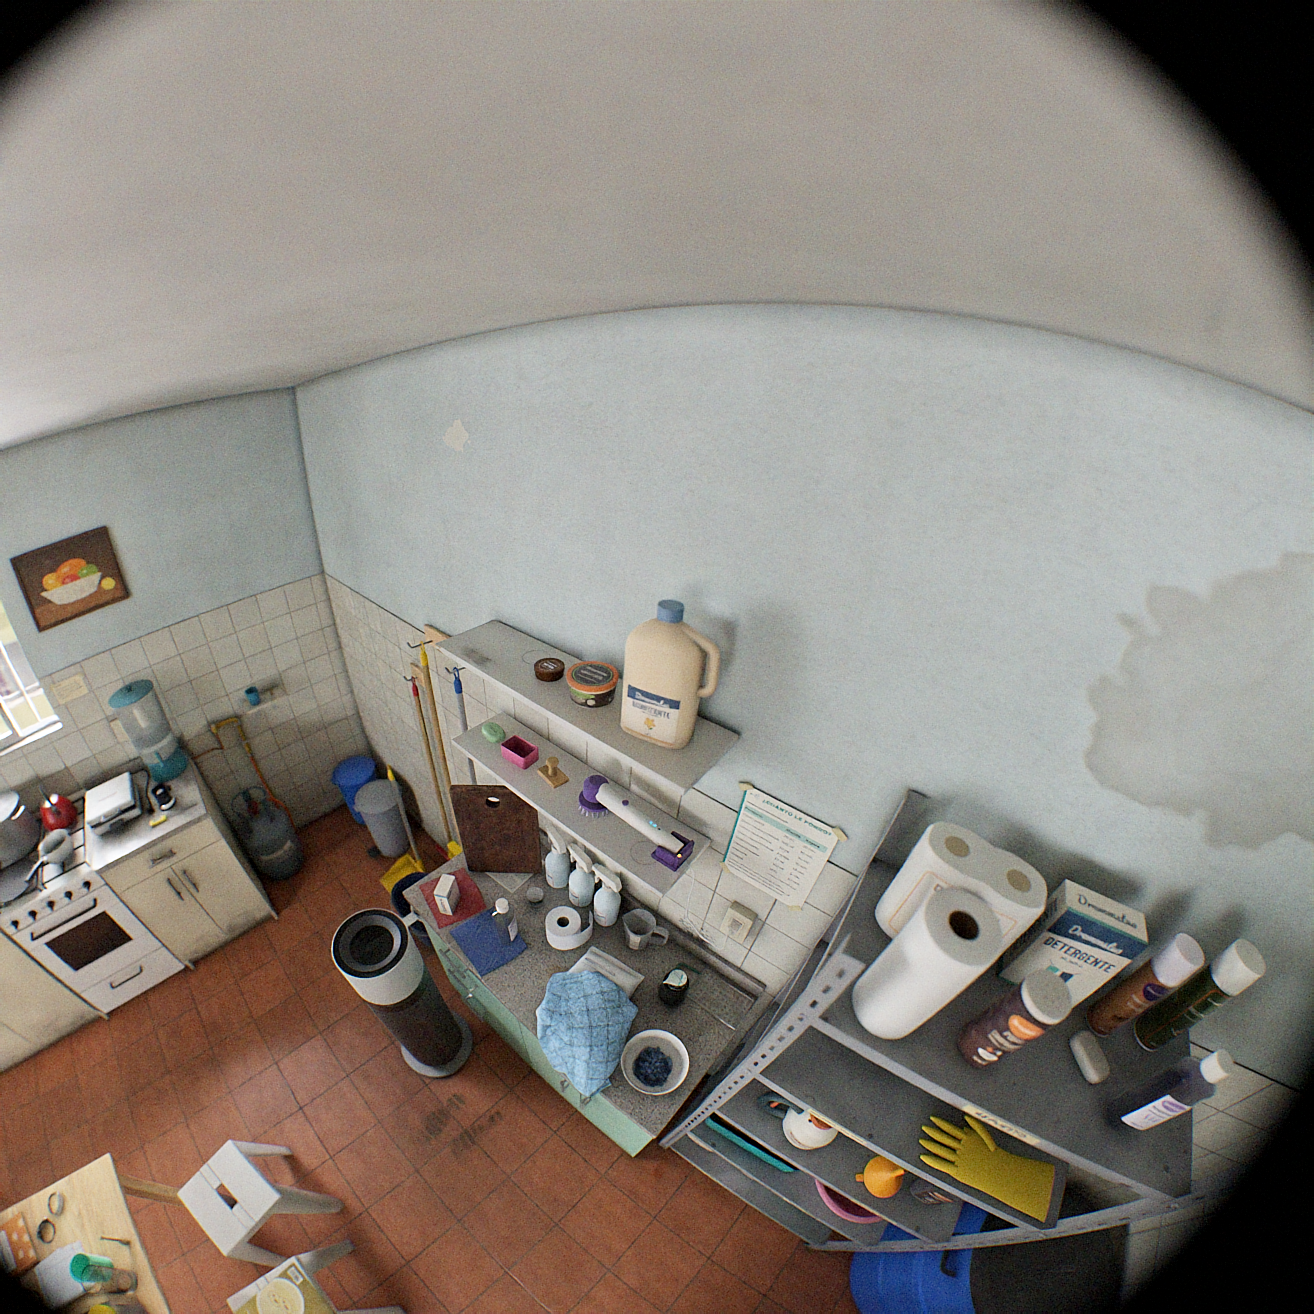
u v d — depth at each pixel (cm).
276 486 198.6
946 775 66.1
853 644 70.8
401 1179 121.5
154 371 70.7
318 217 26.1
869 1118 60.4
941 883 55.3
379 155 19.1
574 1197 121.1
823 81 11.6
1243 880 32.3
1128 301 20.7
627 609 101.5
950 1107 58.4
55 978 123.4
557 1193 122.3
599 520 97.3
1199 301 14.8
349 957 118.5
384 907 230.1
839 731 77.8
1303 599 22.8
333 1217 104.3
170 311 38.6
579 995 111.6
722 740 91.1
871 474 59.2
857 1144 77.6
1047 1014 35.6
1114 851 48.0
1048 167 11.6
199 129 11.9
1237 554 28.3
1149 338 24.9
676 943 134.1
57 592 137.0
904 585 61.9
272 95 11.4
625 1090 97.0
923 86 10.0
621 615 103.3
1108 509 38.9
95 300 27.3
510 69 12.7
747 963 117.6
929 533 56.7
